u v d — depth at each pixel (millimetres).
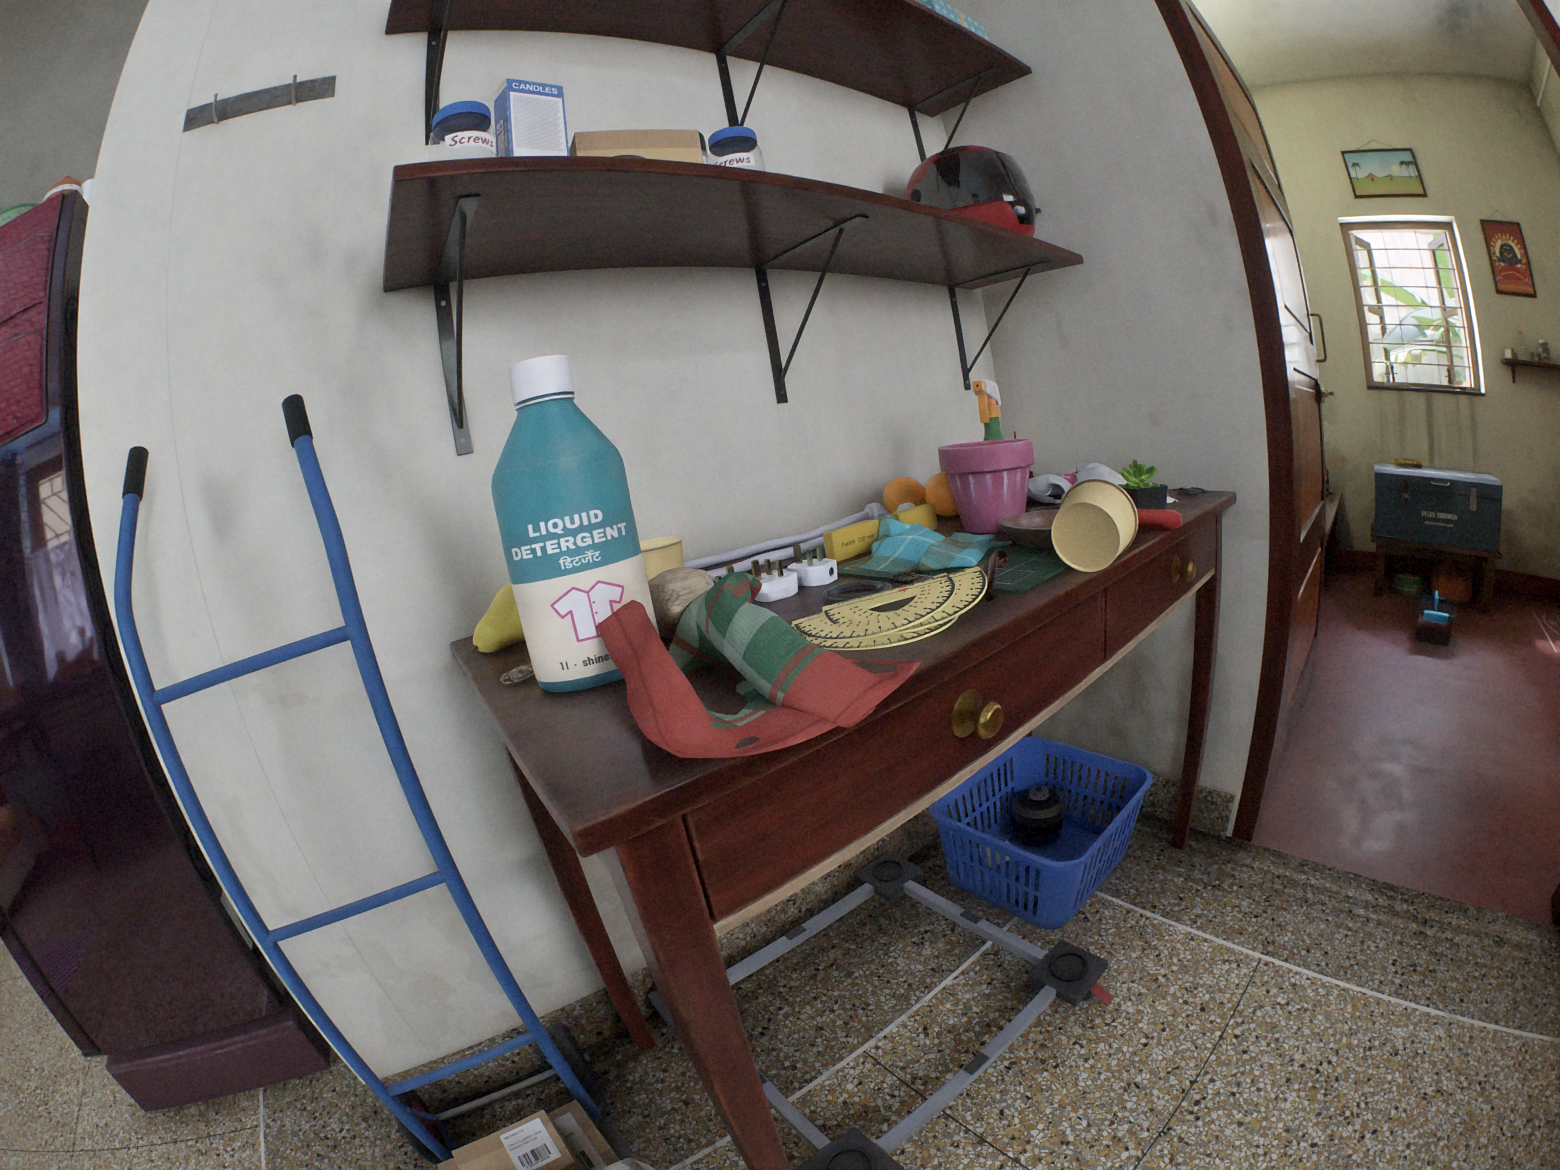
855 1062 830
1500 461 1508
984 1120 668
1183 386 969
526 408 429
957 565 644
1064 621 582
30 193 635
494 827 804
